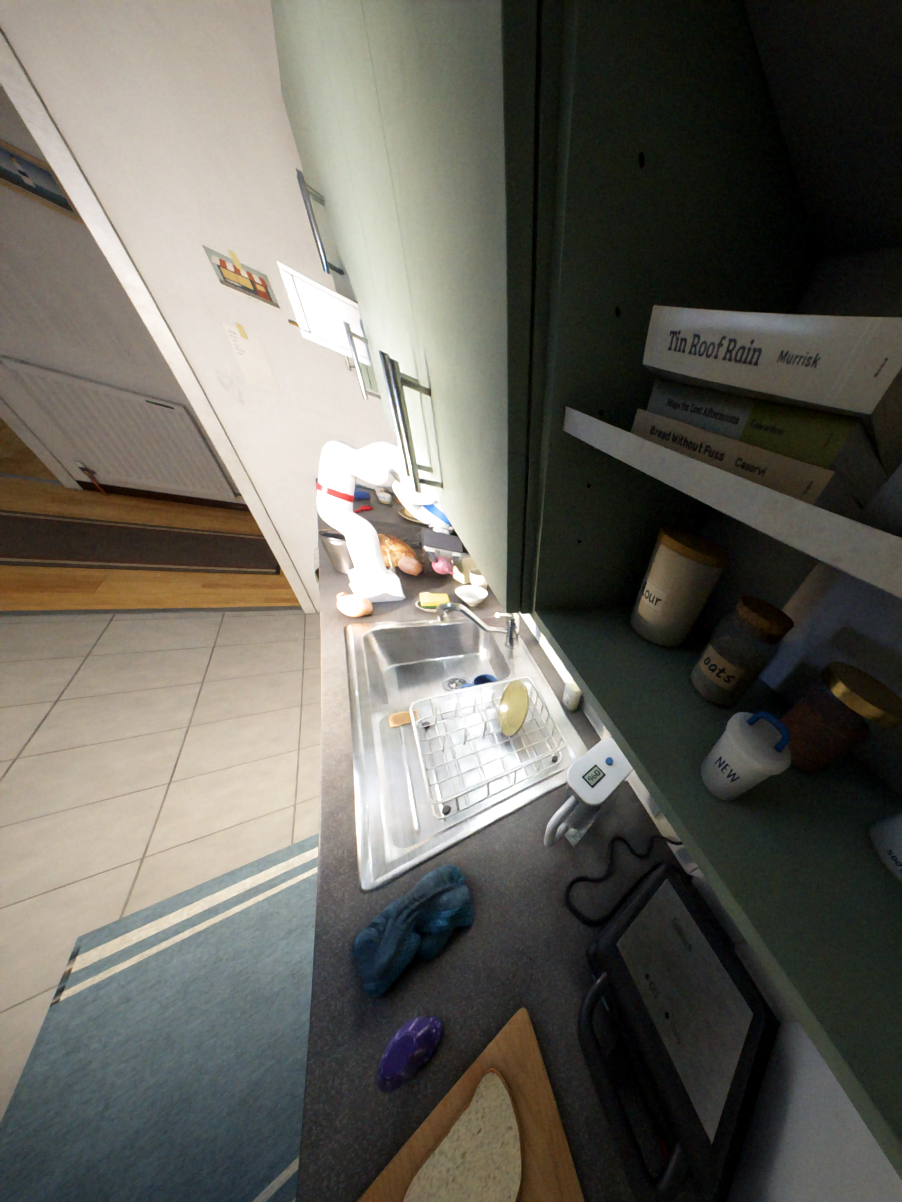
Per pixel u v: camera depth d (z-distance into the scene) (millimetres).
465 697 848
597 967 496
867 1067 151
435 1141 362
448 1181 344
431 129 240
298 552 1729
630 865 656
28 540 1698
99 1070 752
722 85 197
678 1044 415
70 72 930
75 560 1692
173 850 1018
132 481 2136
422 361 423
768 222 257
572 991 489
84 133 970
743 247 257
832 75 193
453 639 1108
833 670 265
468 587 1203
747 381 170
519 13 155
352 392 1488
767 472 177
